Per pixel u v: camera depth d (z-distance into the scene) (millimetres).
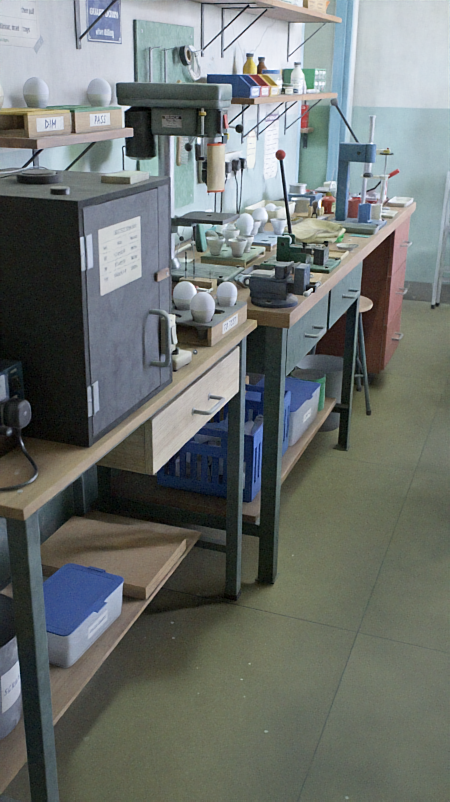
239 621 2269
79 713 1935
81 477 2398
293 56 3964
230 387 2042
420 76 5081
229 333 2006
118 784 1744
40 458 1344
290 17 3527
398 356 4434
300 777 1769
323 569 2514
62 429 1391
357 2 5032
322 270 2531
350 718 1934
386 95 5183
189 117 2277
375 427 3535
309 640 2198
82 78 2221
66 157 2200
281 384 2234
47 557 2154
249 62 3233
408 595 2395
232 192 3429
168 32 2642
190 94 2233
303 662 2115
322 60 5242
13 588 1283
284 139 4010
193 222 2338
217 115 2267
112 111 1995
